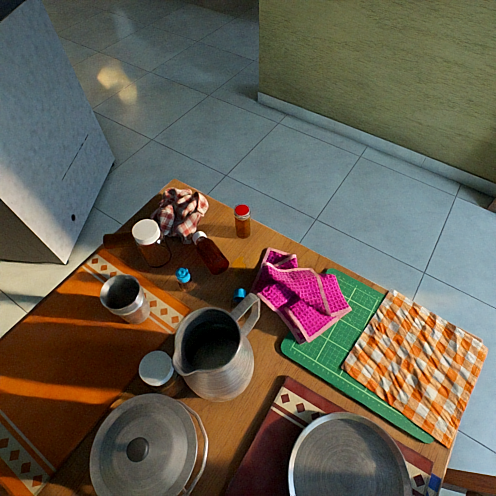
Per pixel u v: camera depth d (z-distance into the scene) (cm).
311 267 71.3
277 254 72.7
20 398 56.0
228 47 276.4
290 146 206.7
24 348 60.8
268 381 58.3
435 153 186.8
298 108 216.7
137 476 41.8
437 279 155.4
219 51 272.5
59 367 59.0
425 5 140.7
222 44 279.3
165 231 73.4
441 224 173.6
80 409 55.2
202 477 50.3
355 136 207.7
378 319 64.4
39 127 131.2
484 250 164.6
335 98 197.3
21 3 116.9
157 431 44.6
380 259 161.3
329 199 182.6
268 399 56.7
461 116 164.8
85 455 51.8
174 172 193.4
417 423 54.2
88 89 241.2
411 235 169.5
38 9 125.3
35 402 55.7
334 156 201.9
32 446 52.1
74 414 54.8
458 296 150.5
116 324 63.6
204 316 47.3
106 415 55.0
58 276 154.9
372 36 161.3
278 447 52.3
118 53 270.5
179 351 43.4
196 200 78.3
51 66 135.2
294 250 73.6
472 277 156.0
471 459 115.2
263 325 64.1
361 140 207.4
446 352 60.8
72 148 153.8
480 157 174.1
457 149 178.0
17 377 58.0
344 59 177.3
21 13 117.3
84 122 161.7
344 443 52.3
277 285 64.8
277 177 191.6
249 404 56.2
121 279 59.4
